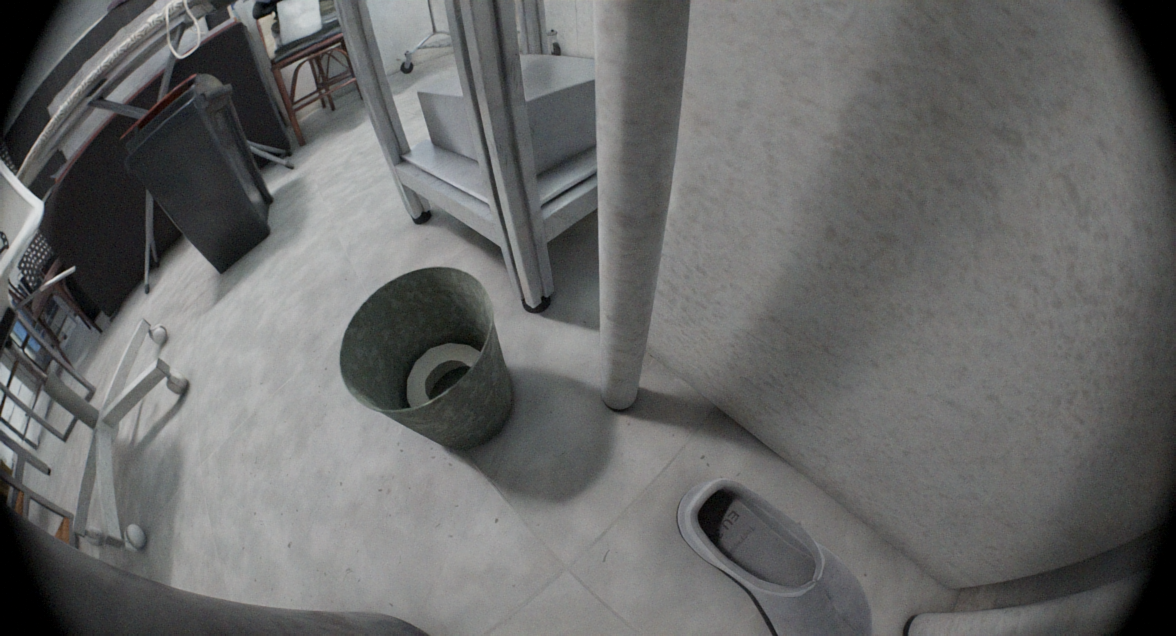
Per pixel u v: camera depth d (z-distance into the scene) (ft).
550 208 1.253
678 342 1.166
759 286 0.764
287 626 0.335
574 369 1.354
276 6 2.128
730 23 0.428
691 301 0.991
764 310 0.794
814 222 0.562
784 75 0.430
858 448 0.756
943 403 0.481
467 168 1.435
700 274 0.897
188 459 0.973
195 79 1.019
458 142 1.465
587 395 1.284
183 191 1.299
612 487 1.071
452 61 6.100
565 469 1.115
